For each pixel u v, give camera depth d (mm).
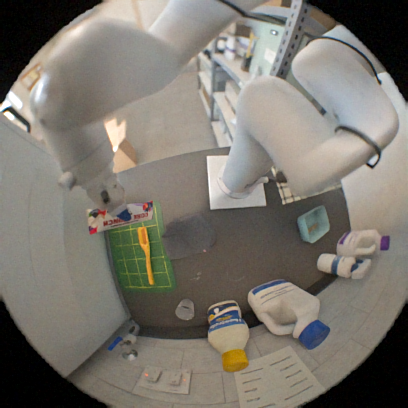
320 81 53
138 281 337
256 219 378
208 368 124
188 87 1728
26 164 71
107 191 126
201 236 356
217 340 168
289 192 393
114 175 133
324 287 262
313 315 126
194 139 1460
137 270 345
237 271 347
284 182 131
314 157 84
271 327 162
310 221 369
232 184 328
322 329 77
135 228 372
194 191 396
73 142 67
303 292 211
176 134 1482
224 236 369
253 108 116
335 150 66
